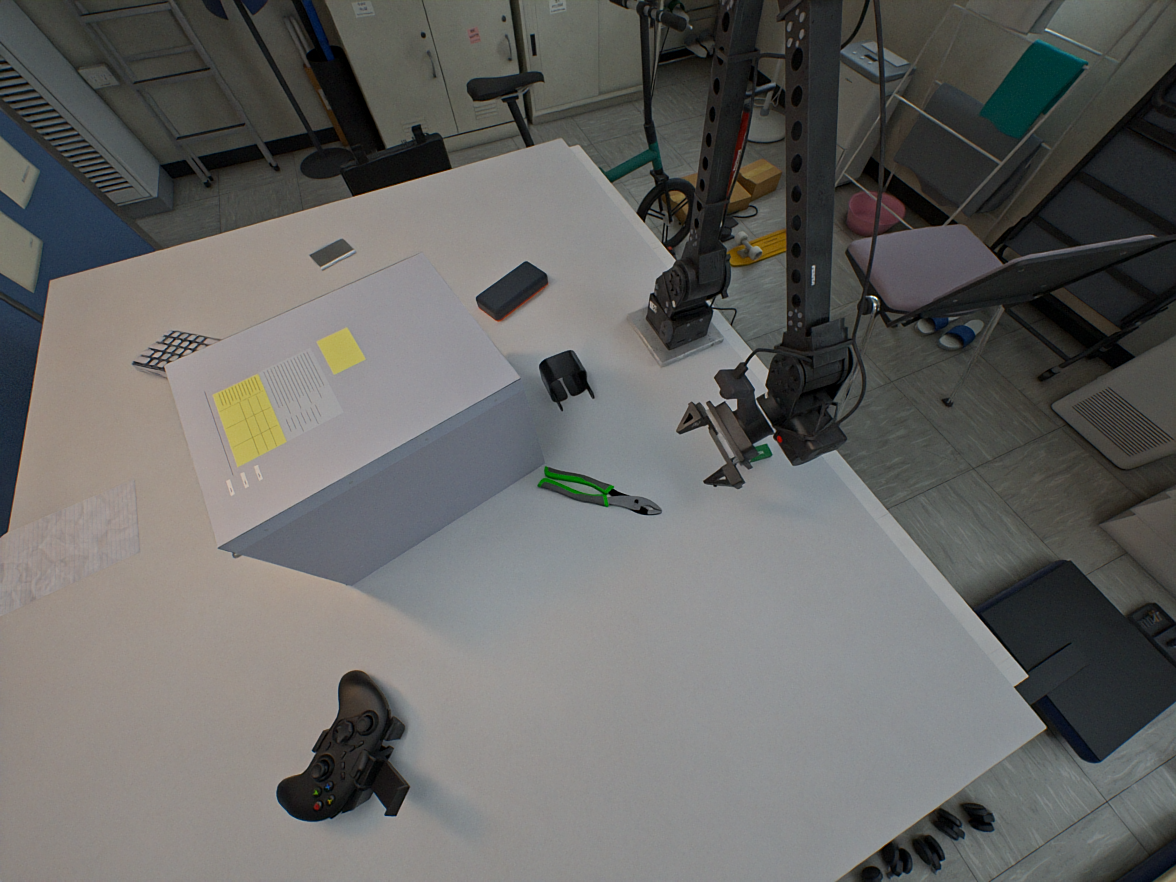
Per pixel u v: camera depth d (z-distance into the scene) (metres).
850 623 0.609
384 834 0.513
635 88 2.843
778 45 2.711
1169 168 1.369
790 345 0.512
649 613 0.621
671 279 0.714
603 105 2.872
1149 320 1.671
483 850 0.504
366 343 0.541
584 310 0.901
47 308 0.933
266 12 2.210
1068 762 1.202
